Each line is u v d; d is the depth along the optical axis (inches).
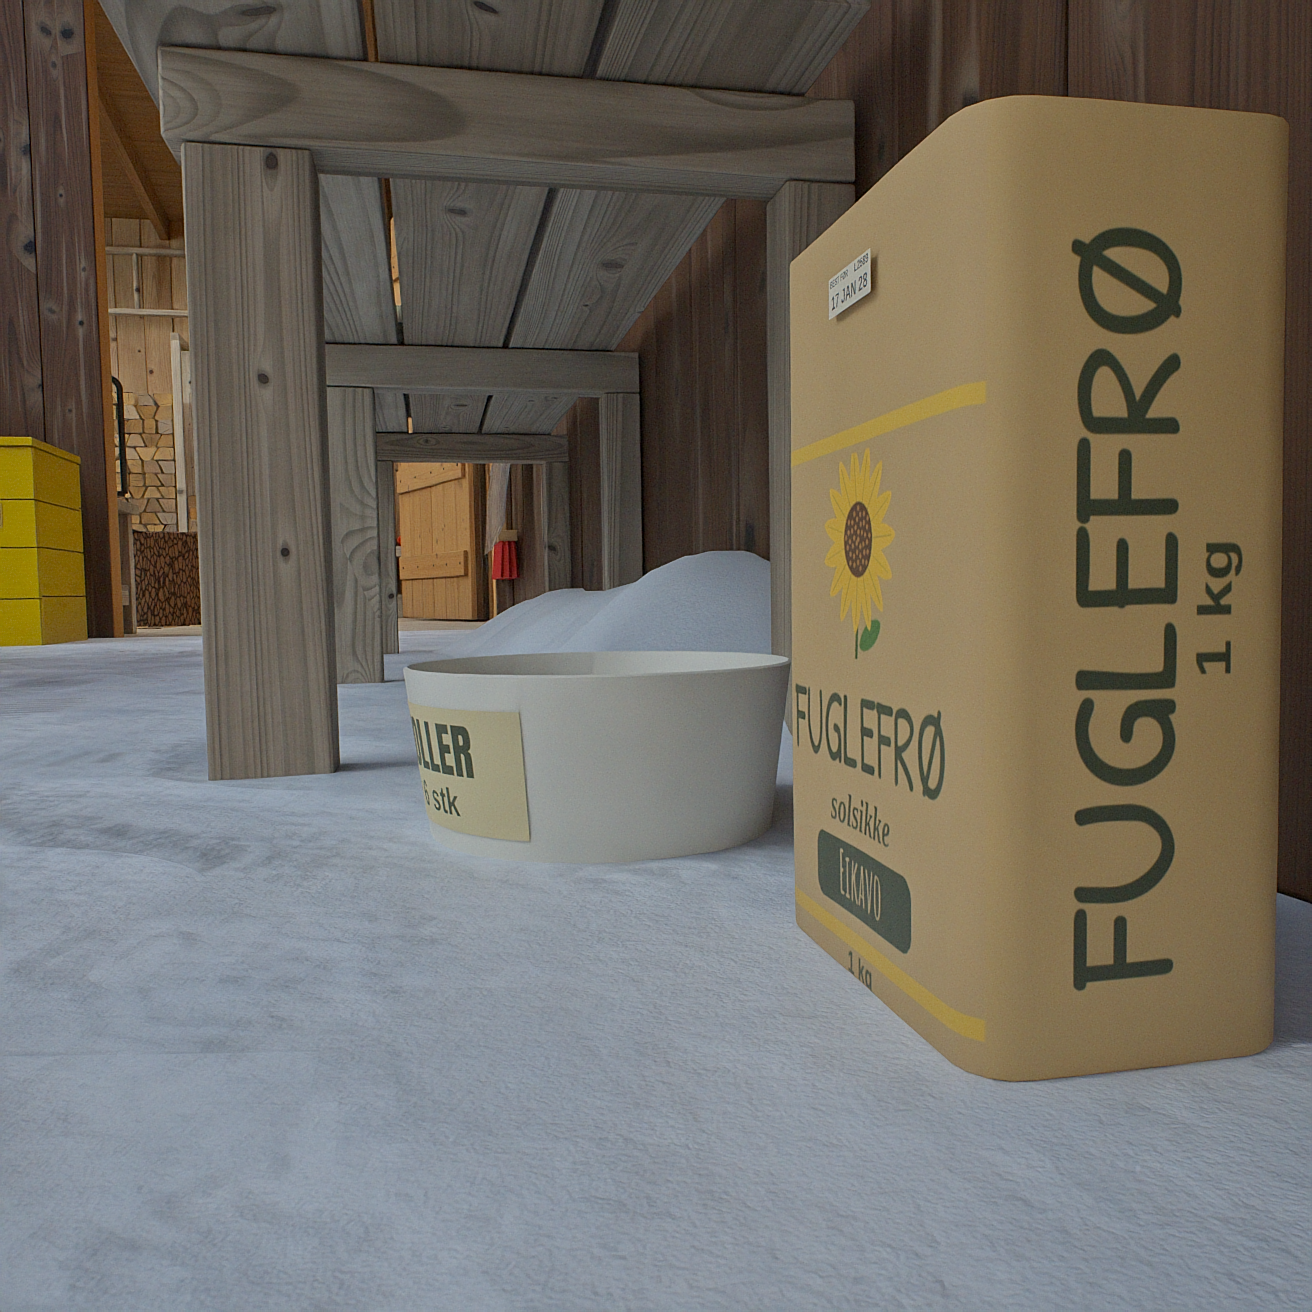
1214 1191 7.17
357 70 24.26
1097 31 17.67
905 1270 6.42
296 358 24.35
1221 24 14.96
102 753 29.45
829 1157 7.74
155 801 22.06
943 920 9.16
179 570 190.40
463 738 16.56
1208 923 9.03
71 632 117.36
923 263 9.17
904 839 9.86
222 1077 9.18
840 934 11.53
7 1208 7.26
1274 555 9.00
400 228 35.65
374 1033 10.06
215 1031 10.19
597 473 69.37
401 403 67.54
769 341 28.08
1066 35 18.69
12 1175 7.70
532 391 53.45
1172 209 8.58
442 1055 9.56
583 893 14.63
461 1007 10.66
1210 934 9.04
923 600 9.36
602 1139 8.03
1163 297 8.60
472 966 11.87
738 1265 6.49
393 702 42.29
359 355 51.27
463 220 34.99
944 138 8.75
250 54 23.81
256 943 12.80
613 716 15.87
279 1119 8.41
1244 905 9.10
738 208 37.43
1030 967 8.72
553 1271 6.47
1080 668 8.65
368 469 51.65
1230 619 8.91
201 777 25.01
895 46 25.13
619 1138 8.04
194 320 23.88
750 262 36.27
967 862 8.84
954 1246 6.65
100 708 41.96
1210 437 8.77
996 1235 6.76
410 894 14.79
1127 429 8.61
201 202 23.77
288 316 24.27
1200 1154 7.63
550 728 15.93
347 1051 9.67
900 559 9.77
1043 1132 7.98
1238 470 8.84
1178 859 8.93
